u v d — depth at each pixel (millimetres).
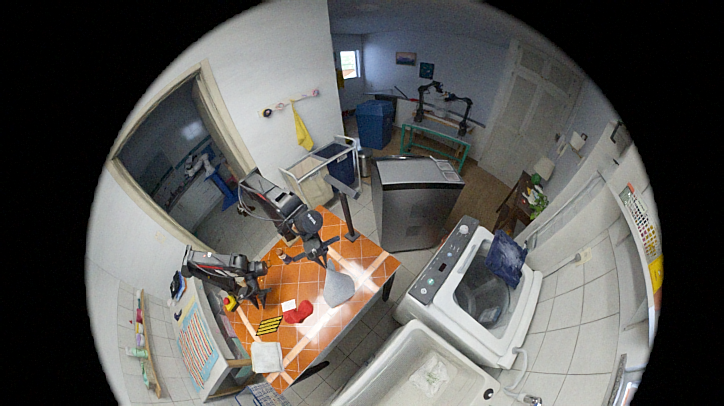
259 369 575
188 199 1604
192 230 2026
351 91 2915
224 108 476
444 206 1094
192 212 1818
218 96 353
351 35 1177
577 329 273
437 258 689
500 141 1688
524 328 511
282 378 589
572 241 435
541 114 782
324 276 771
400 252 1727
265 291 628
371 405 680
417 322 635
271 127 935
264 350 620
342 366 1326
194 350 659
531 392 318
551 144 1011
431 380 771
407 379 795
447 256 680
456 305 585
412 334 647
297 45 368
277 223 669
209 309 918
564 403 147
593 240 307
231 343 1090
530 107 833
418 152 2475
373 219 1894
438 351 780
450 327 588
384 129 2135
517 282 573
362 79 2719
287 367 611
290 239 819
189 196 1594
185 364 605
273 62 414
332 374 1296
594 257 286
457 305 617
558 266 569
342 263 793
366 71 2437
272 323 684
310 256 441
